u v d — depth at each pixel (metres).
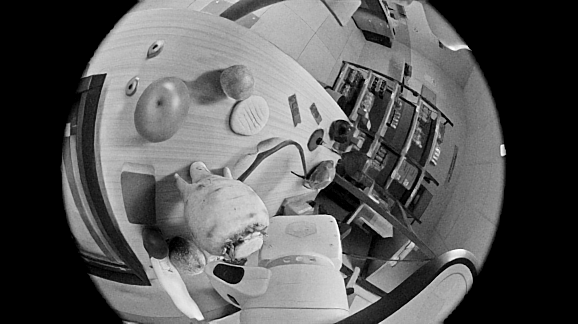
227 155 0.239
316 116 0.351
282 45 0.960
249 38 0.133
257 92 0.208
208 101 0.162
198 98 0.149
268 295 0.067
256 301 0.063
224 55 0.132
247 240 0.119
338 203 1.649
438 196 1.086
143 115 0.065
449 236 0.468
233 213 0.116
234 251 0.113
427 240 1.052
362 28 1.134
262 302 0.061
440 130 0.832
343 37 1.271
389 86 1.576
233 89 0.141
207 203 0.115
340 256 0.124
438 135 0.873
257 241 0.128
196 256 0.201
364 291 0.524
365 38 1.518
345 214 1.501
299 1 0.551
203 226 0.104
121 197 0.097
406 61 1.159
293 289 0.070
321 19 0.875
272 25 0.734
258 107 0.212
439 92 0.820
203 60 0.117
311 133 0.384
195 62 0.111
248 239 0.117
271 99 0.235
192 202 0.118
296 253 0.118
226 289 0.081
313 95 0.301
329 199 1.696
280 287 0.073
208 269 0.094
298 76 0.240
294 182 0.473
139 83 0.064
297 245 0.144
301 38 0.999
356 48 1.605
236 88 0.140
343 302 0.058
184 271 0.169
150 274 0.173
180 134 0.157
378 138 1.447
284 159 0.364
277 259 0.120
